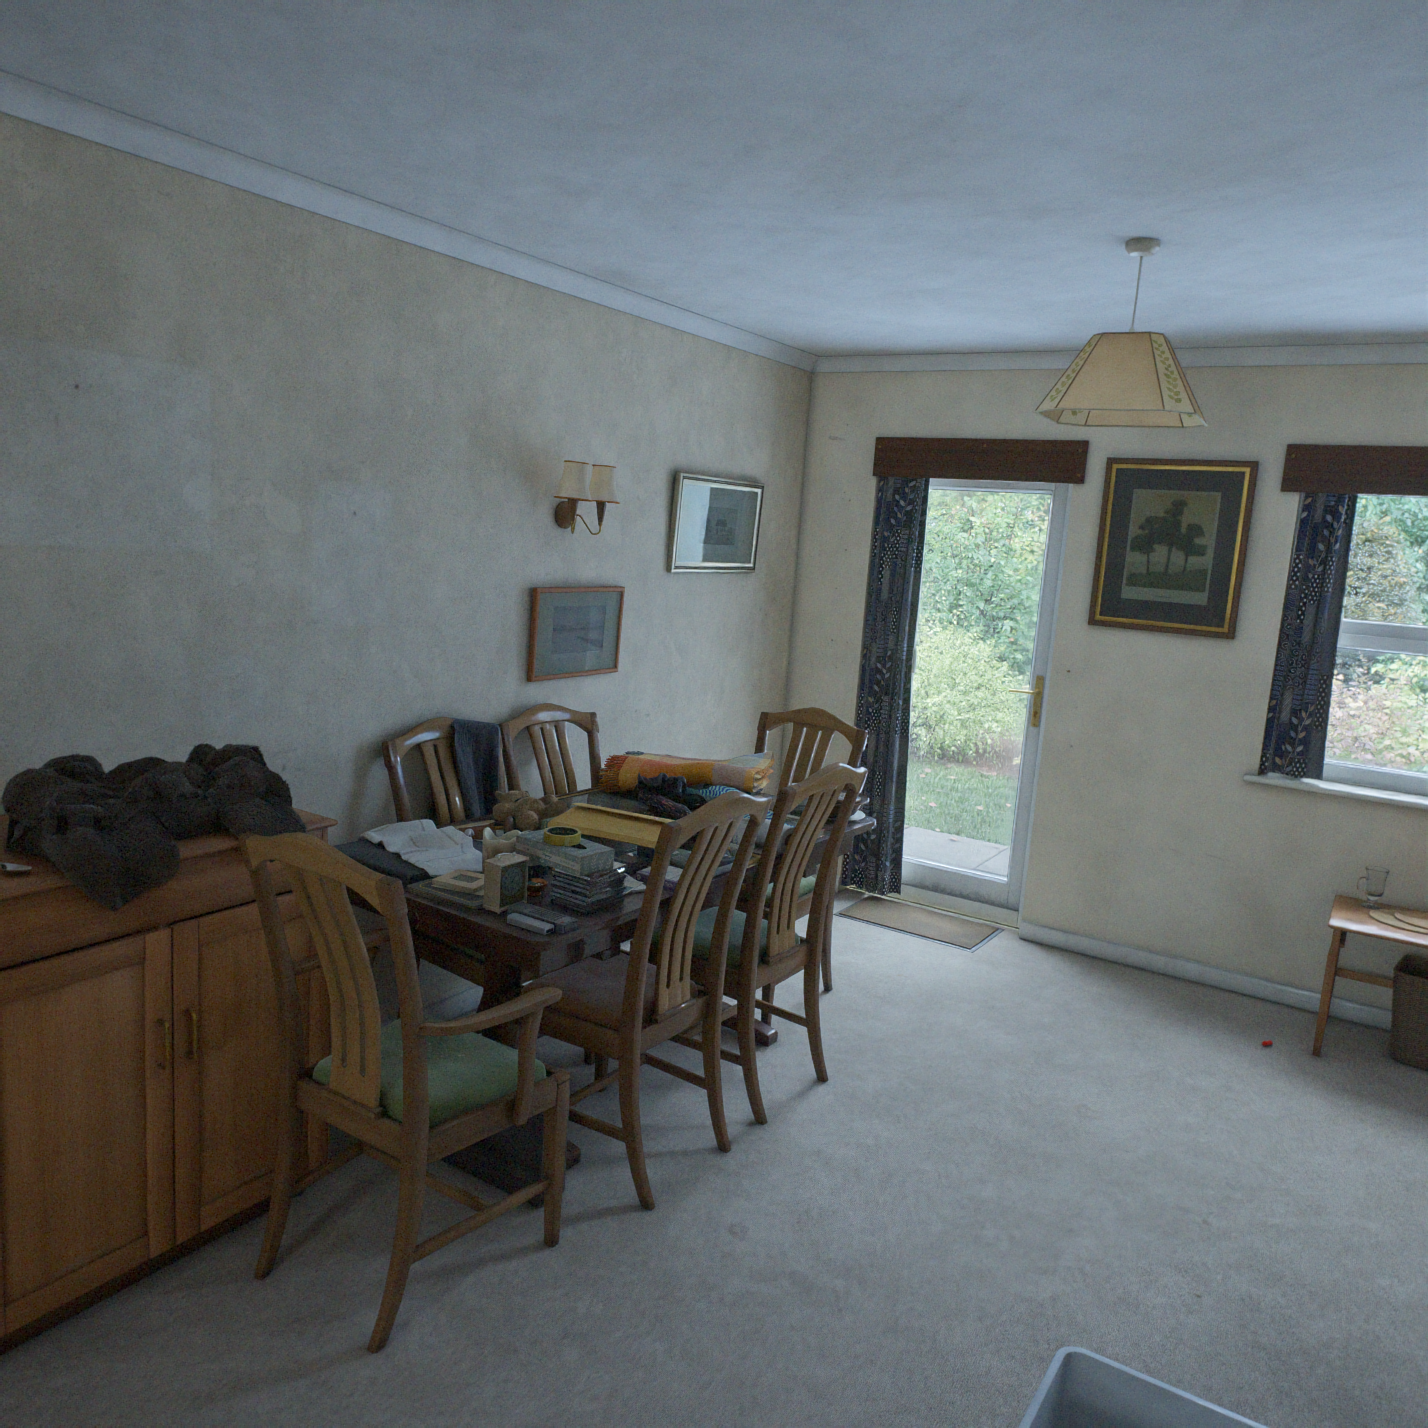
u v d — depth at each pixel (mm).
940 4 1735
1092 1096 3646
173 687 2858
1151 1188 3139
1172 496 4534
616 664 4362
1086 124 2182
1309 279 3242
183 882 2397
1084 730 4838
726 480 4788
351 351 3160
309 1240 2676
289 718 3164
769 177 2643
